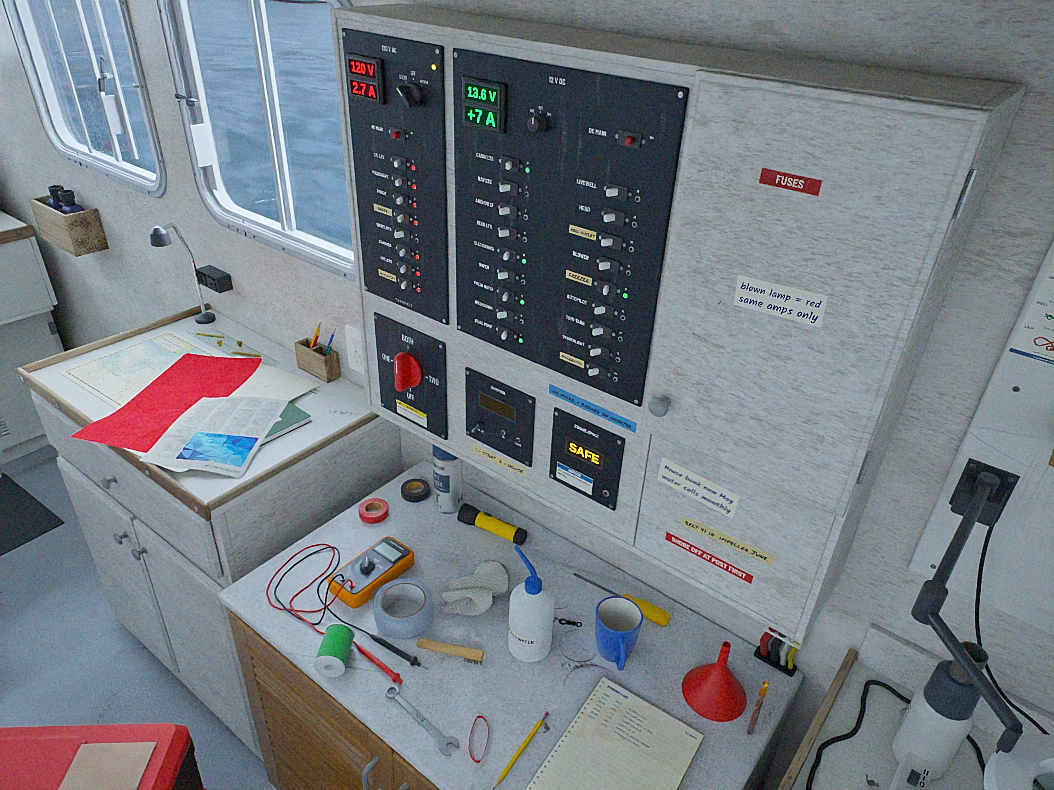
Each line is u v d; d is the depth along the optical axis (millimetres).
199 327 2132
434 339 1379
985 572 1074
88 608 2437
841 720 1180
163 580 1844
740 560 1147
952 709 1028
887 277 824
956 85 815
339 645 1318
